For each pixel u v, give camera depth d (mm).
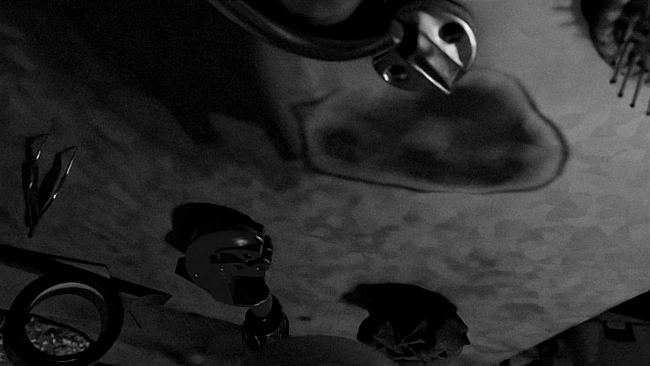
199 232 283
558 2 161
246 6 169
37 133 256
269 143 236
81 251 362
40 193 304
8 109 244
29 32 203
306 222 288
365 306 369
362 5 171
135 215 309
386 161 232
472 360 421
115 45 202
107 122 241
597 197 233
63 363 345
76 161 271
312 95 207
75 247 358
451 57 173
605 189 228
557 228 256
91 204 306
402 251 298
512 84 188
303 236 301
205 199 284
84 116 240
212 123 230
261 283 326
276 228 298
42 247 365
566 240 264
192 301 409
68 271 375
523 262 287
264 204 279
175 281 382
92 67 214
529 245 273
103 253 359
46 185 296
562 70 181
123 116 236
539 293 313
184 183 274
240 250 284
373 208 266
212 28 188
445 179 238
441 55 170
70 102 234
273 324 375
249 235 284
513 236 268
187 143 245
